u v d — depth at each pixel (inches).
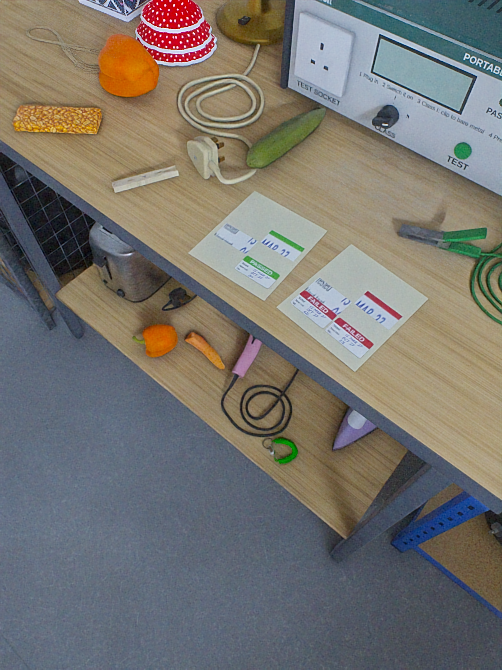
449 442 19.30
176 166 26.93
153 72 28.54
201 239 24.33
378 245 24.33
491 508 19.02
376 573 49.15
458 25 22.47
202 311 52.76
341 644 46.05
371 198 25.95
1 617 46.68
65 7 34.98
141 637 46.06
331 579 48.80
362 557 49.87
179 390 48.08
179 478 53.55
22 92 29.99
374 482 43.90
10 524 50.88
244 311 22.23
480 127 23.92
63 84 30.46
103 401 57.92
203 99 29.95
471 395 20.33
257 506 52.20
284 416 46.91
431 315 22.29
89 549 49.80
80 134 28.13
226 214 25.20
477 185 26.58
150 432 56.11
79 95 29.93
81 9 34.89
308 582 48.63
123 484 53.12
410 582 48.79
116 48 27.72
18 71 31.06
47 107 28.39
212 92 29.97
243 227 24.73
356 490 43.52
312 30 25.95
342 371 20.78
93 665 44.90
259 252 23.93
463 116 24.11
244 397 47.82
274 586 48.40
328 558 49.76
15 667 44.72
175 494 52.68
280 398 47.41
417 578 48.98
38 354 60.91
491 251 24.07
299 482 43.79
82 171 26.61
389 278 23.27
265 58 32.24
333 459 44.89
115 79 28.35
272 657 45.44
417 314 22.30
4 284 66.16
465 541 46.36
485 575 44.92
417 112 25.55
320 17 25.57
